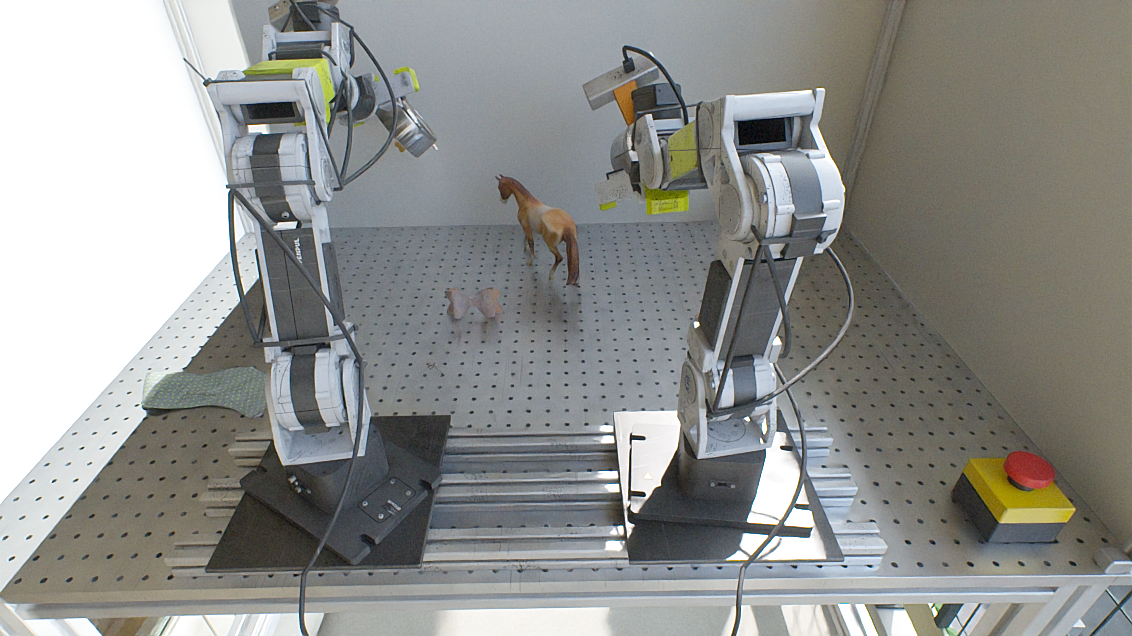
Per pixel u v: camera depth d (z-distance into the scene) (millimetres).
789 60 1076
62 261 788
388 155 1168
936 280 935
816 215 425
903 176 1020
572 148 1163
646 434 708
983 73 826
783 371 866
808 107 459
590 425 784
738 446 603
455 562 614
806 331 942
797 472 659
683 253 1146
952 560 623
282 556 596
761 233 438
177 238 1021
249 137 540
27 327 736
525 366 883
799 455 691
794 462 671
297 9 698
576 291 1044
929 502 681
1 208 706
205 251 1100
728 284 499
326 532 565
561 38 1052
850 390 831
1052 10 712
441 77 1087
